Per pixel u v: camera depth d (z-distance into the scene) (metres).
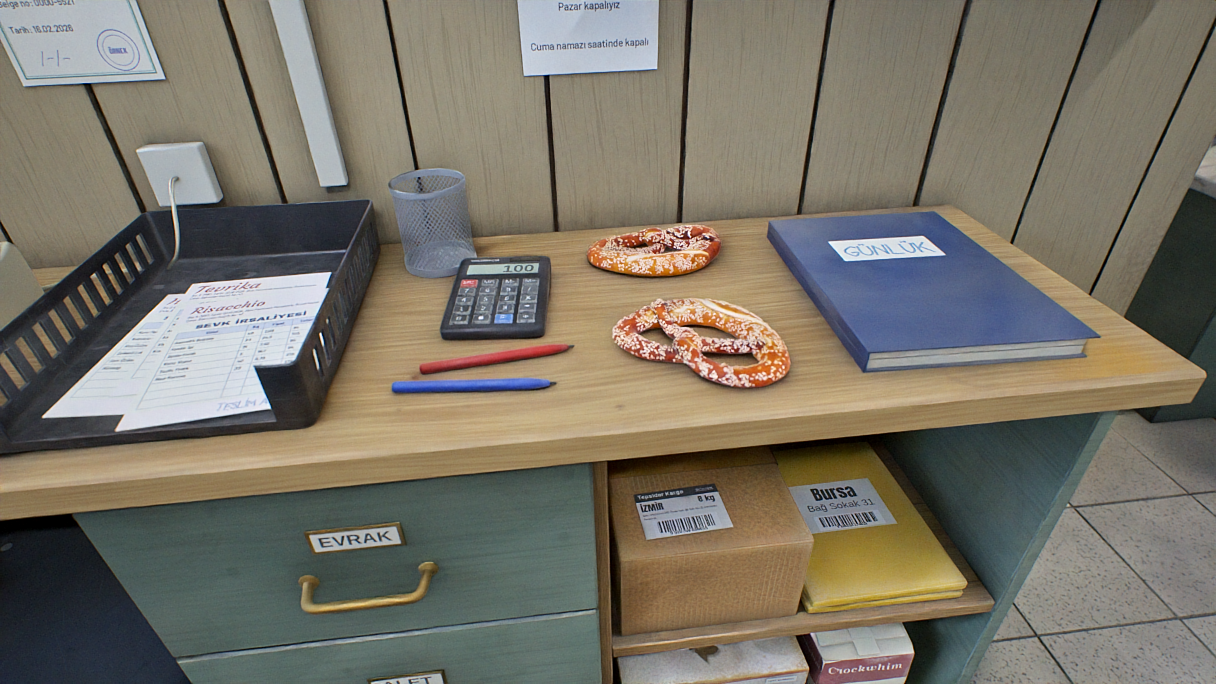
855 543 0.853
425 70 0.713
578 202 0.819
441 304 0.685
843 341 0.600
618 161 0.795
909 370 0.567
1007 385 0.546
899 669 0.901
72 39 0.658
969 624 0.866
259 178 0.759
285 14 0.655
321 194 0.777
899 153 0.830
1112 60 0.793
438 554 0.609
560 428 0.516
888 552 0.840
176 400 0.548
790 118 0.789
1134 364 0.565
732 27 0.724
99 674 0.774
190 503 0.540
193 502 0.540
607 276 0.728
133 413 0.534
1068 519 1.519
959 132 0.823
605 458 0.529
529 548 0.619
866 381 0.556
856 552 0.841
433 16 0.685
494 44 0.706
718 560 0.719
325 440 0.512
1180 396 0.564
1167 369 0.558
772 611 0.787
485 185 0.793
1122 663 1.232
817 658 0.897
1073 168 0.869
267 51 0.686
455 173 0.735
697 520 0.744
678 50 0.731
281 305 0.679
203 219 0.752
